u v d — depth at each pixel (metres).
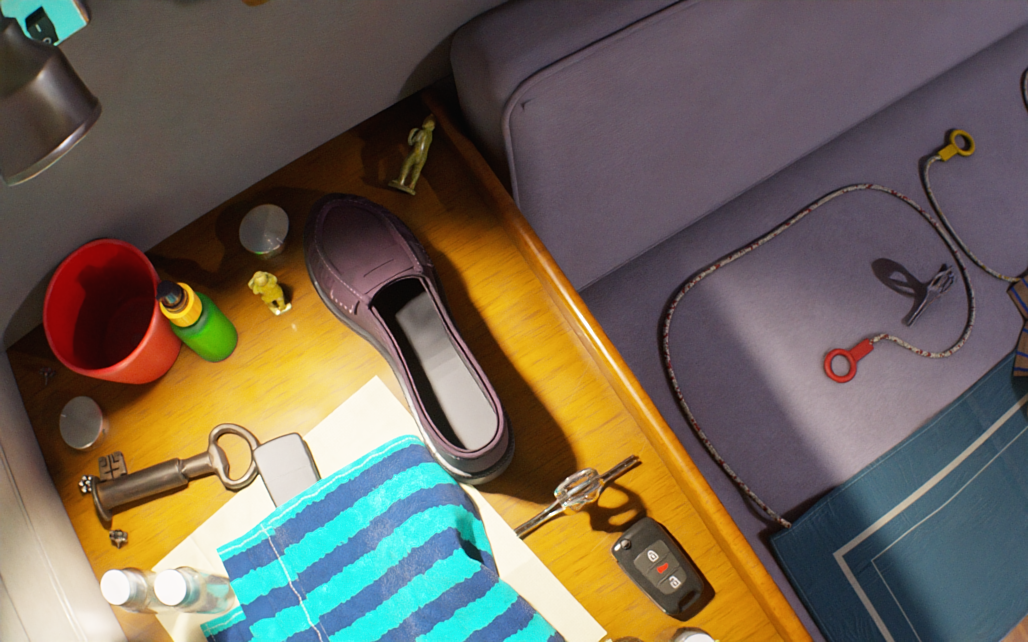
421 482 0.651
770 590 0.631
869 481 0.981
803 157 1.109
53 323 0.626
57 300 0.634
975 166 1.116
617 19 0.690
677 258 1.063
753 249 1.068
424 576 0.628
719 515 0.648
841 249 1.070
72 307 0.656
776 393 1.015
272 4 0.552
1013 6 1.090
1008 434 1.001
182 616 0.644
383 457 0.667
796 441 0.998
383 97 0.728
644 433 0.696
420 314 0.697
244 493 0.676
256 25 0.561
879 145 1.120
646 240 1.020
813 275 1.059
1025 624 1.366
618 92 0.738
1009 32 1.187
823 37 0.851
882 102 1.096
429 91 0.753
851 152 1.114
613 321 1.038
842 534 0.964
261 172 0.714
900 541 0.962
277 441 0.669
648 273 1.057
